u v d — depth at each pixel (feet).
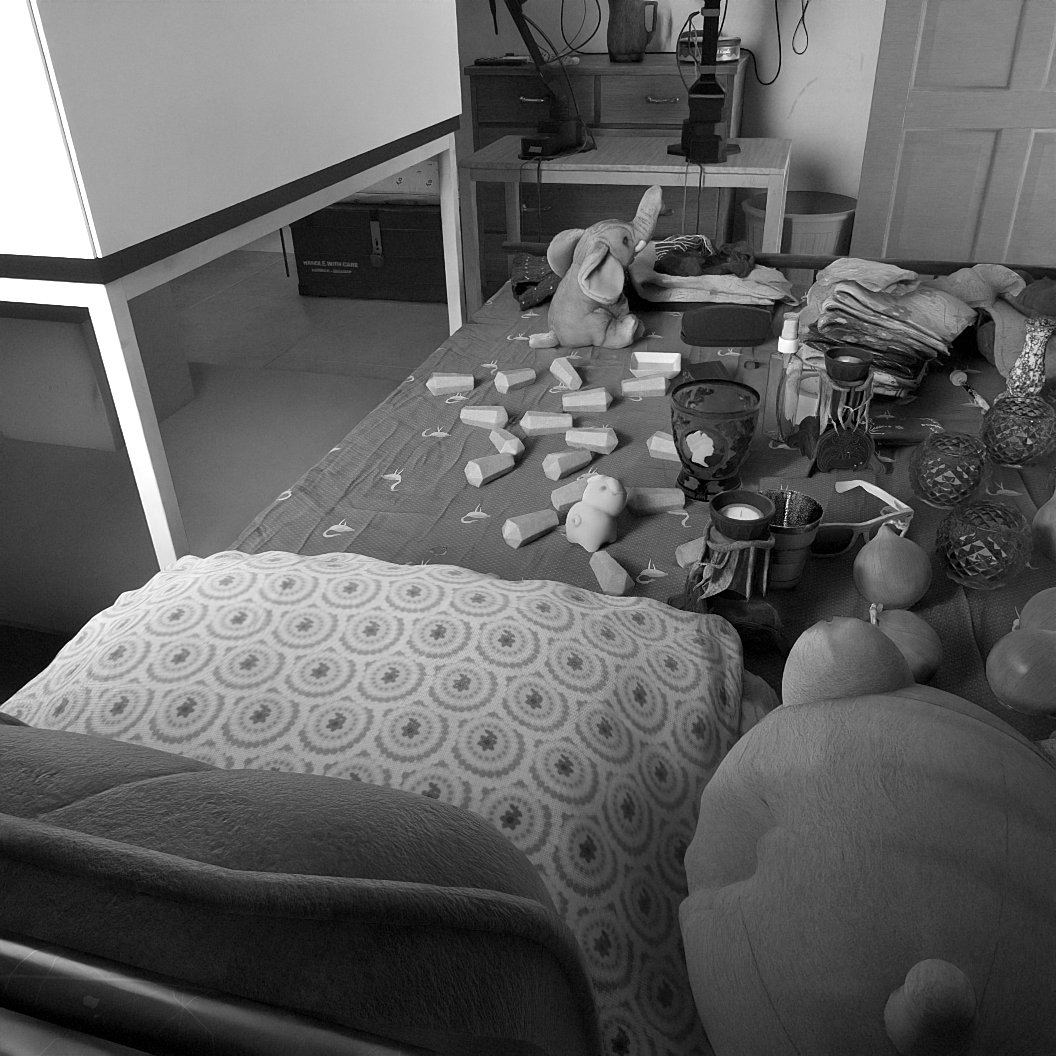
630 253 5.534
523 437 4.669
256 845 0.718
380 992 0.683
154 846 0.725
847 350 4.175
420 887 0.711
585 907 1.869
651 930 1.946
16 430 6.610
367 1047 0.592
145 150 3.469
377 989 0.683
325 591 2.533
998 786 1.676
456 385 5.141
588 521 3.670
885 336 4.711
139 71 3.389
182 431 6.693
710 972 1.652
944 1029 1.197
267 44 4.119
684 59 9.528
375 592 2.519
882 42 9.047
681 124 9.762
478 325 6.143
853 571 3.339
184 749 2.086
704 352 5.607
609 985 1.797
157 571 5.120
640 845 2.051
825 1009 1.466
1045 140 9.091
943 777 1.672
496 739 2.082
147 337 6.584
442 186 6.513
